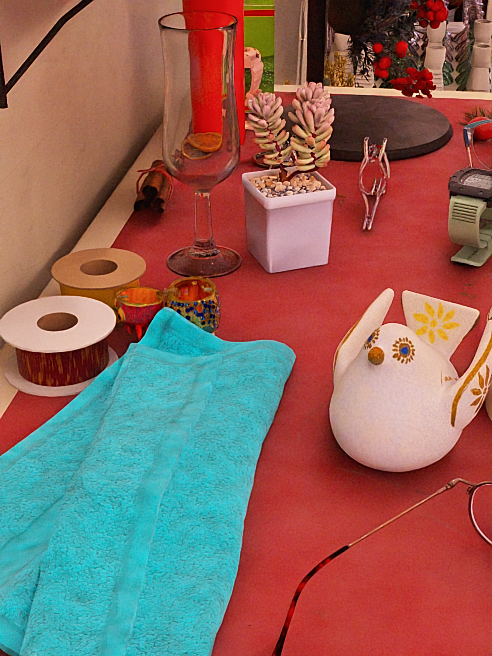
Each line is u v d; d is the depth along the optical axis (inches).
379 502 23.67
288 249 33.05
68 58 36.07
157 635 19.81
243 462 23.72
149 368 27.28
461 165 40.93
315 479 24.39
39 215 34.38
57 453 25.00
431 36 83.18
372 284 32.58
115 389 26.54
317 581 21.55
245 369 26.87
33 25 32.73
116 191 39.05
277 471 24.66
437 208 37.45
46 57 34.01
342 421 23.88
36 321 28.10
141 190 37.18
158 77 48.09
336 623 20.56
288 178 33.29
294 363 28.71
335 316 30.90
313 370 28.40
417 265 33.66
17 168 32.25
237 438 24.28
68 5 35.71
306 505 23.60
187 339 28.55
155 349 27.92
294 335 29.99
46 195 34.89
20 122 32.23
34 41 32.90
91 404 26.70
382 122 43.26
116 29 41.26
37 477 24.22
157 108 48.30
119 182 43.11
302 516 23.28
